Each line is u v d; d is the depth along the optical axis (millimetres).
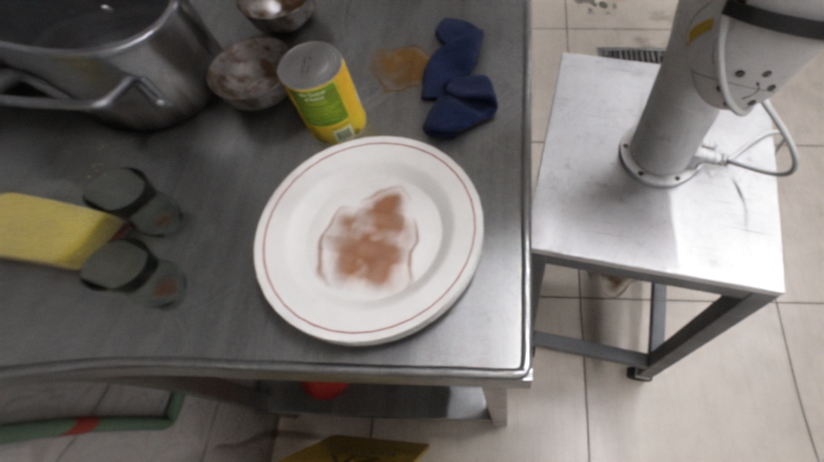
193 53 591
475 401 1122
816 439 1245
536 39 1952
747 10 388
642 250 669
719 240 673
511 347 479
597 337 1383
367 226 521
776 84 446
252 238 545
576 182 724
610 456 1240
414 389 1138
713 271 652
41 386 692
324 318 461
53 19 639
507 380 466
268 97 594
